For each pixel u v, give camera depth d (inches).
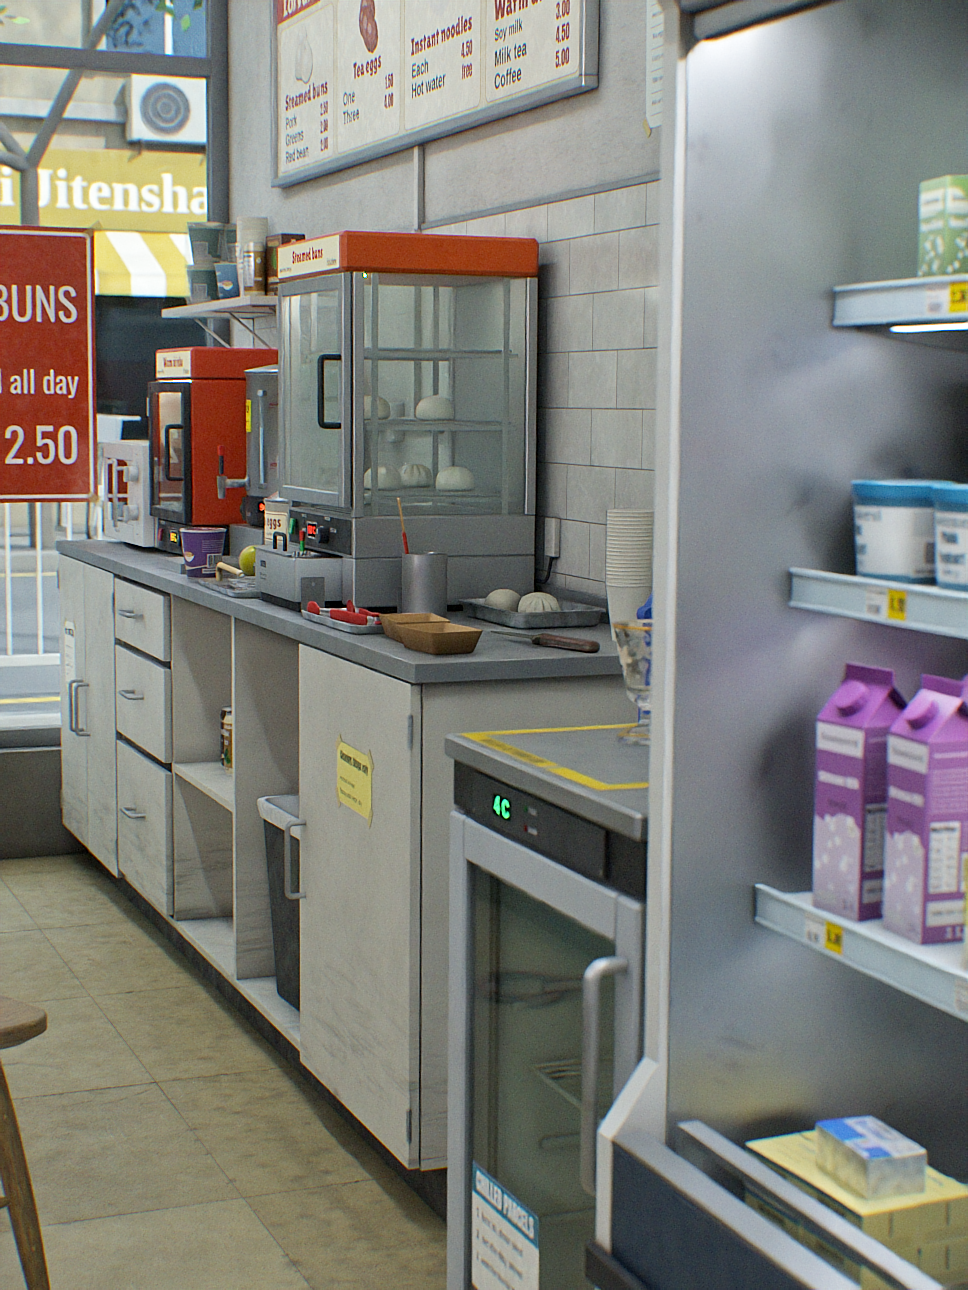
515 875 91.78
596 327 141.59
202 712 178.41
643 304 134.89
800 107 76.84
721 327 76.64
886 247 78.91
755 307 77.08
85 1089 149.62
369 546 144.93
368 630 133.25
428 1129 123.46
